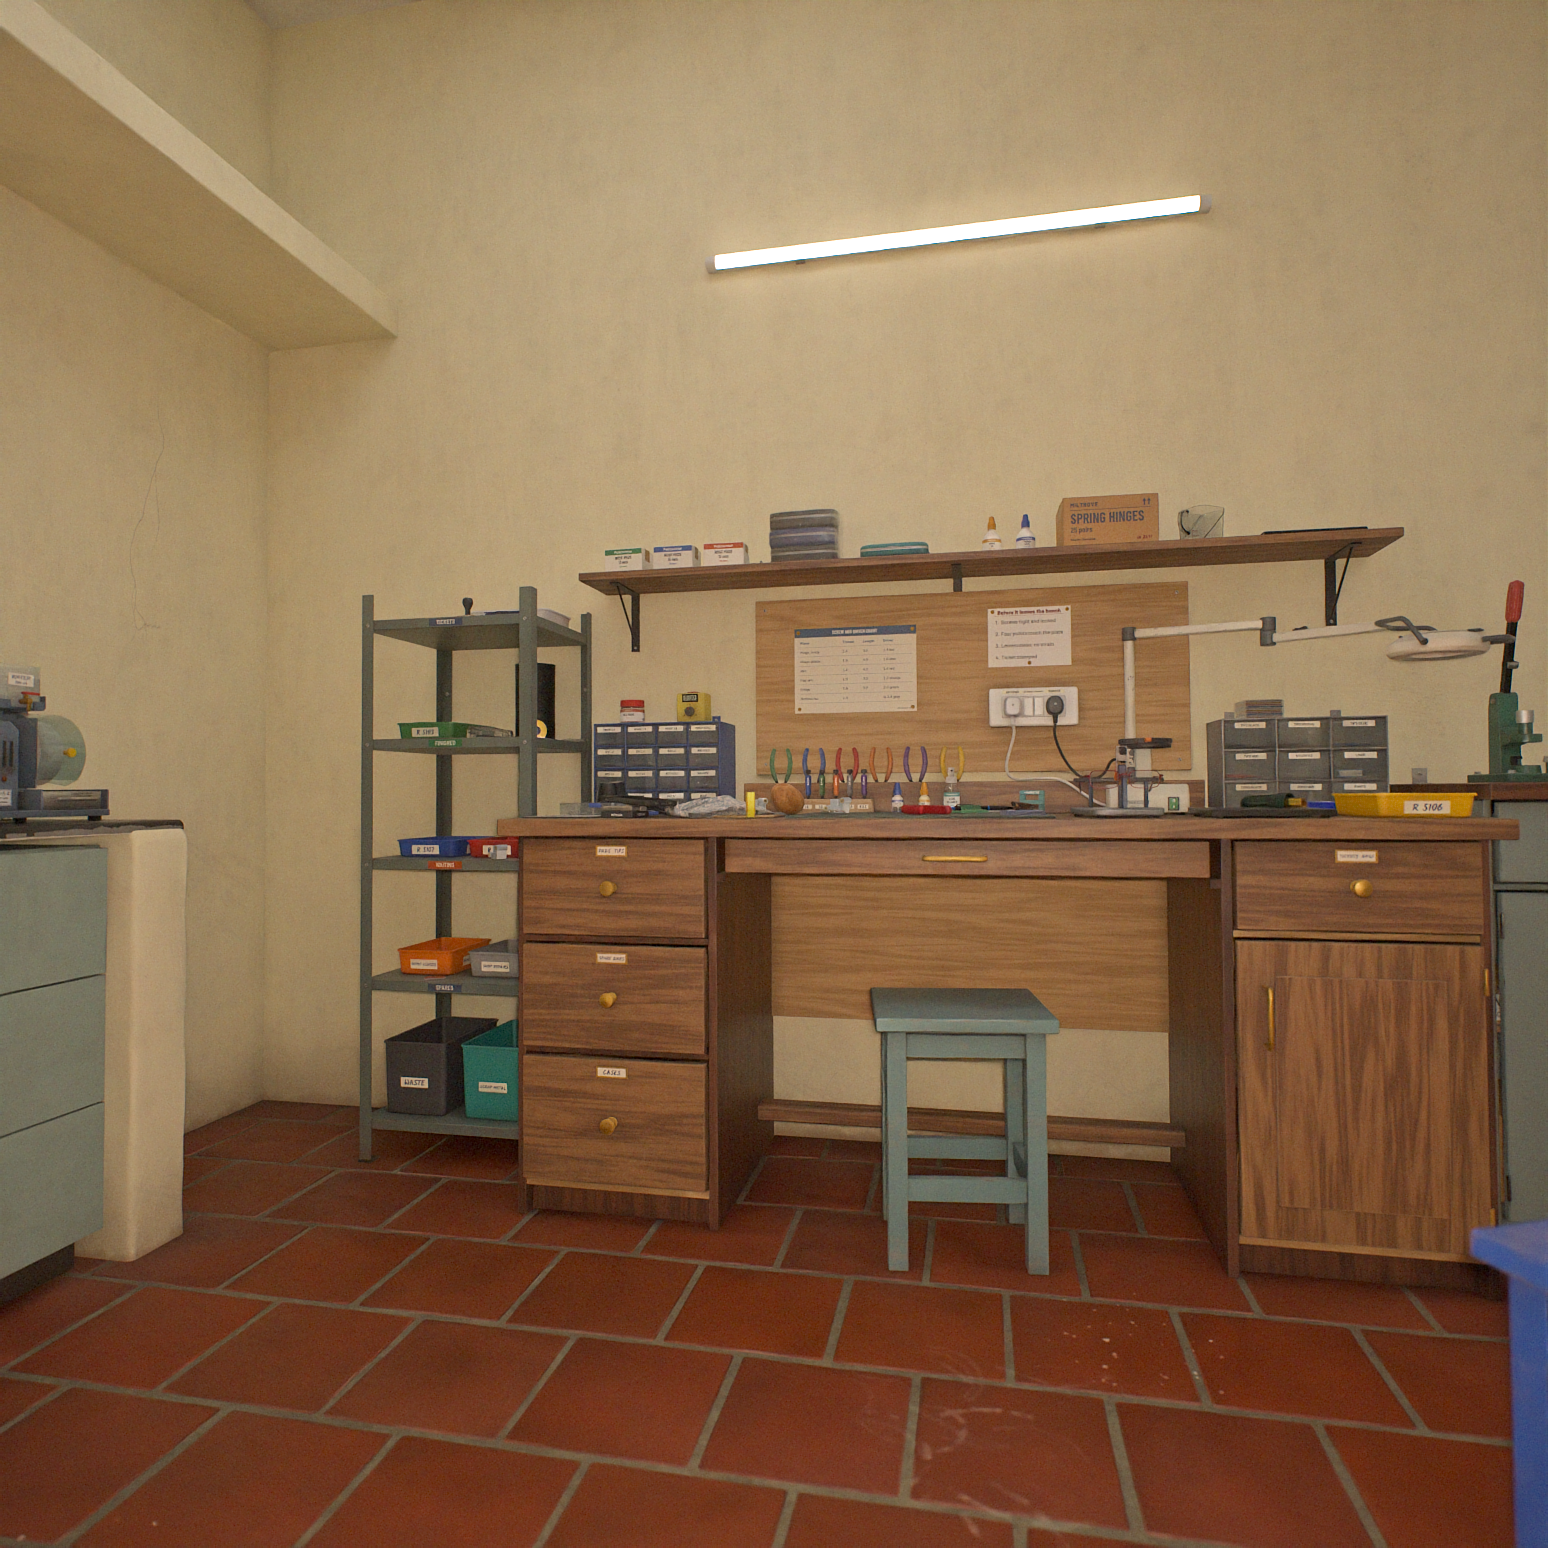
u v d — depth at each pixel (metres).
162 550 2.425
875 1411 1.349
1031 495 2.346
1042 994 2.284
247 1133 2.472
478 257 2.668
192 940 2.503
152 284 2.404
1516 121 2.149
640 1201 1.970
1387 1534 1.121
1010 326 2.366
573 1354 1.490
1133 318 2.307
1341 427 2.207
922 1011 1.787
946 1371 1.441
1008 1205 1.933
